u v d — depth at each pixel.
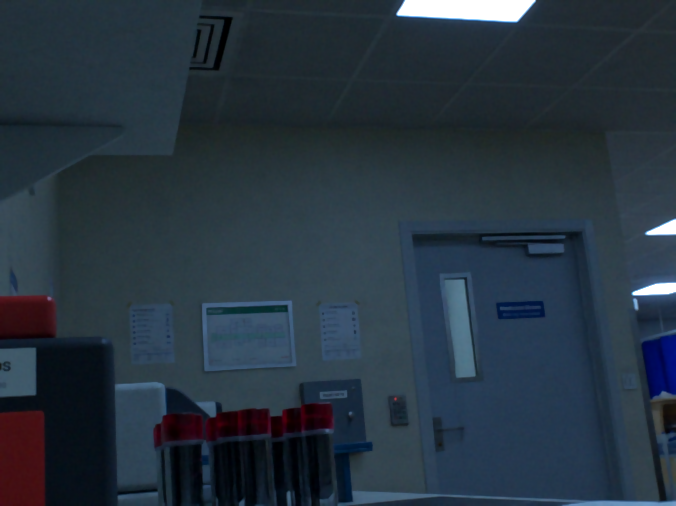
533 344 4.856
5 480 0.351
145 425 0.818
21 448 0.356
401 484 4.365
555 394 4.815
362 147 4.775
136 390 0.824
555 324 4.921
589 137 5.166
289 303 4.440
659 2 3.696
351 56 3.947
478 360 4.746
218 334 4.316
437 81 4.286
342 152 4.737
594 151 5.150
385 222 4.698
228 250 4.440
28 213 2.512
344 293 4.540
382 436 4.402
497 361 4.776
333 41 3.791
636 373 4.854
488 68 4.194
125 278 4.275
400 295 4.615
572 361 4.891
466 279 4.856
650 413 4.812
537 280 4.962
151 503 0.802
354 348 4.478
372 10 3.557
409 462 4.404
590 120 4.994
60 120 1.058
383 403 4.446
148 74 0.958
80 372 0.371
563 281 5.003
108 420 0.370
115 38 0.873
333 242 4.595
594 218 5.035
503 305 4.866
